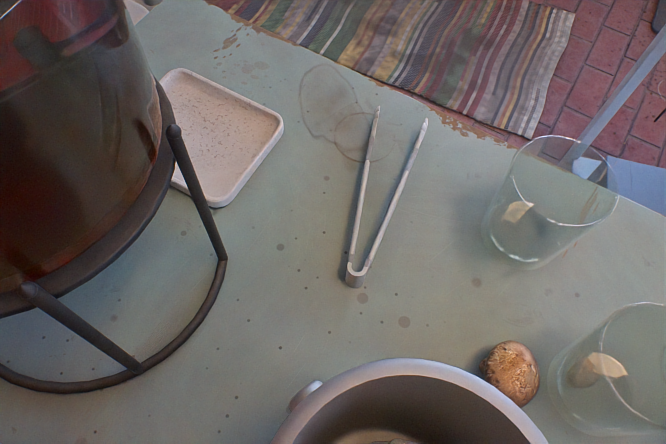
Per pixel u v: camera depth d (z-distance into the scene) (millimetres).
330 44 1711
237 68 526
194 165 466
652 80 1707
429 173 477
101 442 363
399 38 1741
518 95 1644
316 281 424
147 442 364
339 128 496
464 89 1646
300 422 243
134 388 380
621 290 431
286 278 424
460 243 445
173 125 270
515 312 419
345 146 487
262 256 432
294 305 414
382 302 418
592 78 1700
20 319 400
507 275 433
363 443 362
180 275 422
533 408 385
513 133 1583
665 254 448
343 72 529
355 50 1704
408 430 362
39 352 389
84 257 266
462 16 1802
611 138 1590
